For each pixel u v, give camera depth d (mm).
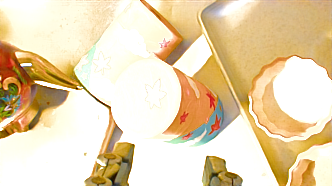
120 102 390
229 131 459
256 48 462
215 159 267
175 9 523
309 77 423
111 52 461
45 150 576
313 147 392
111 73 463
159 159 492
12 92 505
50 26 618
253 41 465
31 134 594
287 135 412
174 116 361
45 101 594
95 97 472
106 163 238
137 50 457
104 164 238
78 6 600
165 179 484
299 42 441
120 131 525
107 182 211
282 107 430
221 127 464
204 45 494
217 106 447
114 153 254
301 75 427
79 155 522
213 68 483
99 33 572
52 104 586
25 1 654
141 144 507
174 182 478
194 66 495
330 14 432
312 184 402
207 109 419
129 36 454
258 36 464
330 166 398
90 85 468
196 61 495
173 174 480
